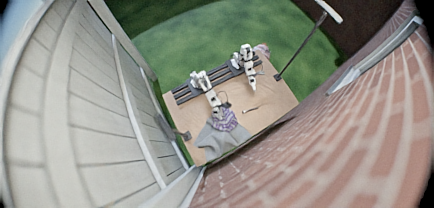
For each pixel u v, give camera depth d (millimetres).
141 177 567
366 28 1267
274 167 387
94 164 332
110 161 422
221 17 2422
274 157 479
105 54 779
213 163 1507
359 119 214
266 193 266
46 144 152
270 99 983
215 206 346
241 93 1003
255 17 2421
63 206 117
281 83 1019
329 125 353
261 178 370
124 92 841
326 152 239
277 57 2108
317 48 2192
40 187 93
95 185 283
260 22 2373
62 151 198
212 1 2622
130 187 445
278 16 2454
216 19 2405
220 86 1023
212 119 953
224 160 1248
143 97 1300
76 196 171
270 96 990
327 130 335
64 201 128
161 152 1012
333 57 2136
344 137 222
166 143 1260
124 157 530
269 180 323
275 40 2224
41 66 194
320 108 640
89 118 412
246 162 684
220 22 2374
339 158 180
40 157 132
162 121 504
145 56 2194
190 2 2639
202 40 2239
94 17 709
